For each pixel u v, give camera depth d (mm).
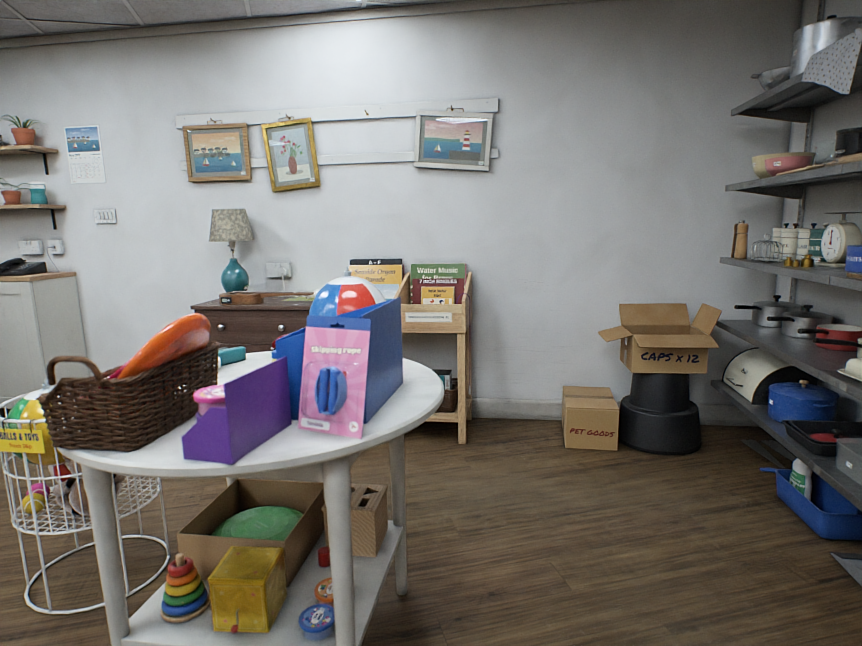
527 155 3001
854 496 1655
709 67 2792
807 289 2619
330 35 3039
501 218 3083
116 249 3473
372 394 1160
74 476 1791
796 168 2232
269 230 3299
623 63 2847
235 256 3362
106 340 3605
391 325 1295
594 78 2881
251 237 3179
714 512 2181
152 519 2218
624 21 2811
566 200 3014
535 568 1852
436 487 2437
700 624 1580
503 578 1803
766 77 2425
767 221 2883
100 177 3397
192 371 1168
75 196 3448
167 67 3209
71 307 3517
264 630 1251
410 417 1158
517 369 3229
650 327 2945
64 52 3286
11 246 3581
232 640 1231
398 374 1364
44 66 3321
